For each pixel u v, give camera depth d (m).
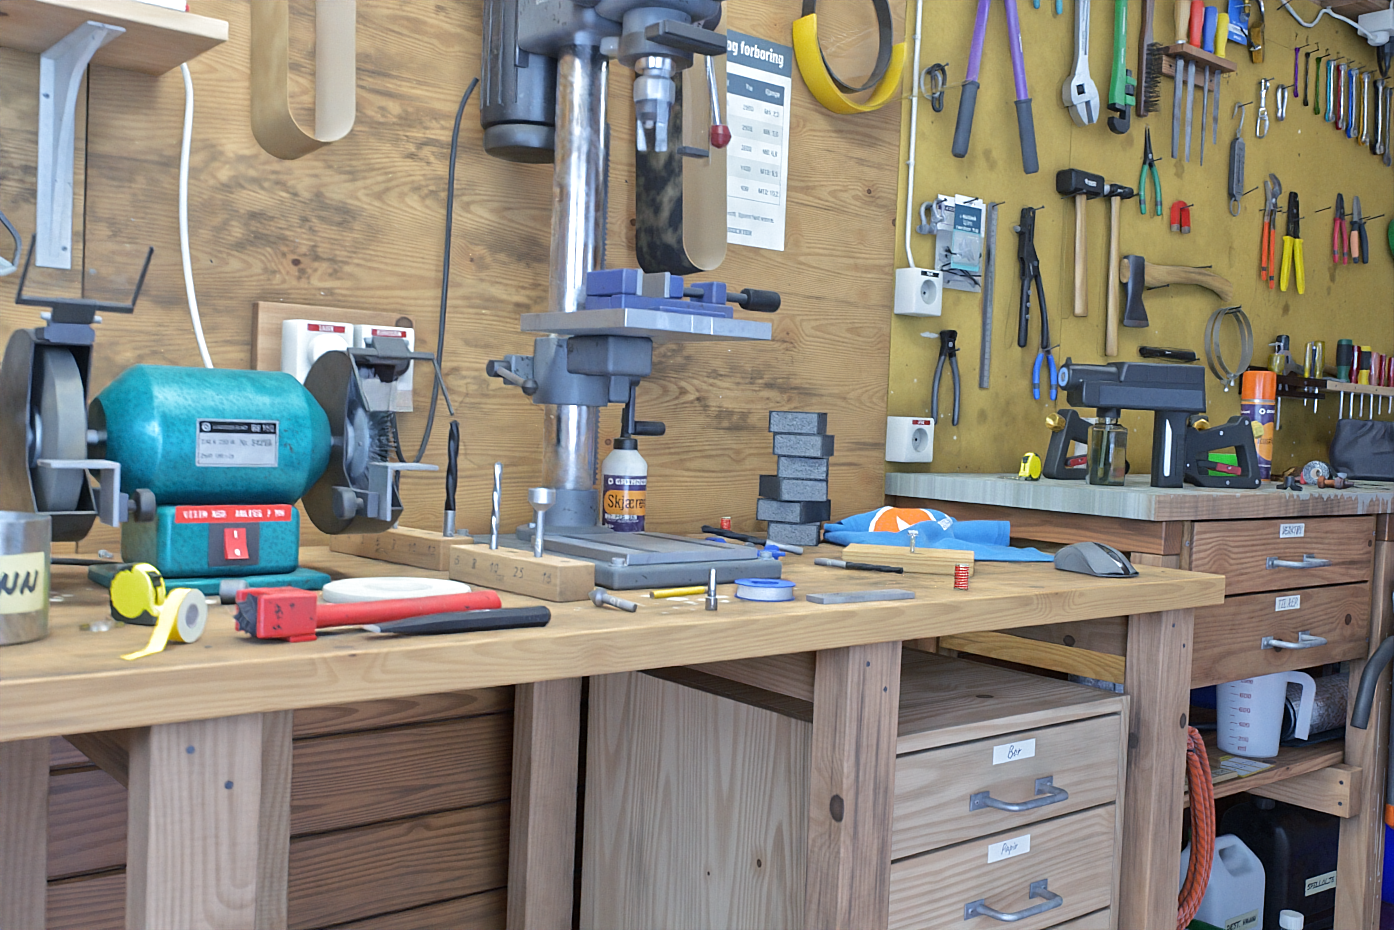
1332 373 3.072
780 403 1.987
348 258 1.539
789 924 1.424
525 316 1.404
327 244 1.522
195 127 1.420
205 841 0.870
